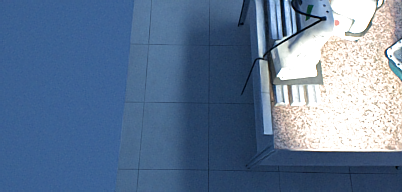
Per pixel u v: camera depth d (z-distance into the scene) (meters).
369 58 1.201
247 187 1.795
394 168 1.835
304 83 1.116
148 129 1.901
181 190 1.788
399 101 1.145
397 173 1.826
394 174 1.824
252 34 1.861
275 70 1.130
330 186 1.801
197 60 2.054
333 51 1.209
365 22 0.971
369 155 1.633
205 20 2.153
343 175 1.821
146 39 2.102
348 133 1.106
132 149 1.861
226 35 2.116
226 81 2.006
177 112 1.937
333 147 1.089
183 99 1.965
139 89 1.985
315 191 1.791
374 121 1.120
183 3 2.196
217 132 1.897
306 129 1.109
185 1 2.201
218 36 2.113
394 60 1.109
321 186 1.800
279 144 1.091
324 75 1.177
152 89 1.986
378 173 1.826
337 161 1.622
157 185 1.796
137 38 2.104
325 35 0.888
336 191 1.792
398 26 1.247
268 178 1.812
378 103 1.142
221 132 1.897
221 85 1.997
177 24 2.141
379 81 1.170
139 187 1.792
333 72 1.181
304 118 1.122
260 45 1.220
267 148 1.266
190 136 1.888
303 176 1.817
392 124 1.117
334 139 1.099
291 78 1.119
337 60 1.197
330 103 1.141
